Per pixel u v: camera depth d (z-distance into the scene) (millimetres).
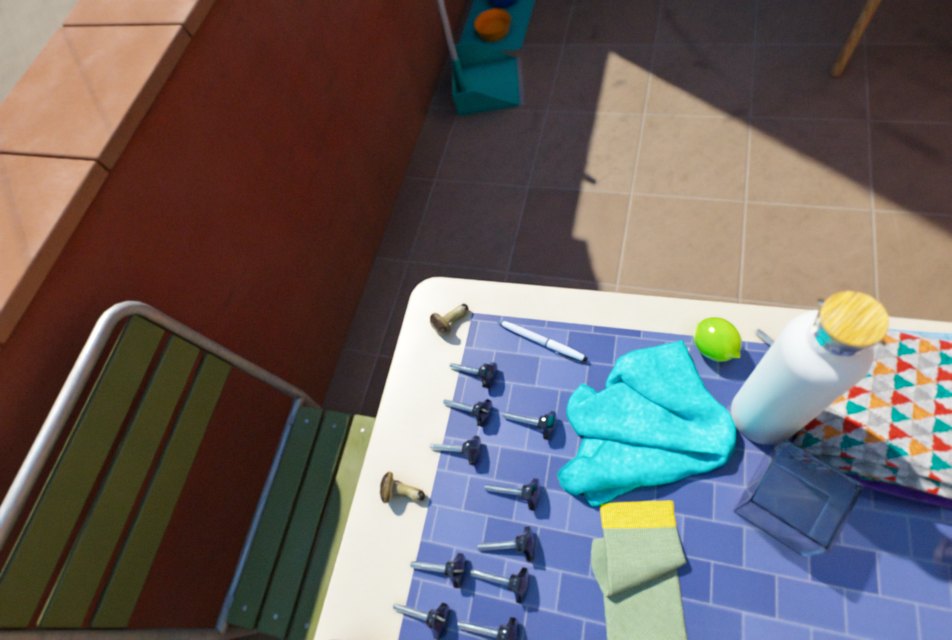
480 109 1986
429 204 1863
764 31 1900
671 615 588
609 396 685
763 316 711
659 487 648
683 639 577
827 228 1545
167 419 881
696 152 1741
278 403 1405
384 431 746
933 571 563
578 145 1846
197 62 1018
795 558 591
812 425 621
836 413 606
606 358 728
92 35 994
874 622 555
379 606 653
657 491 646
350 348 1682
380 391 1600
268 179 1251
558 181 1798
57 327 836
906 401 583
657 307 745
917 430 569
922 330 666
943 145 1584
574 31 2084
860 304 433
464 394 745
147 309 844
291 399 1459
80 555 767
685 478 646
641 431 652
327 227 1511
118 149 870
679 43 1953
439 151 1957
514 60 2079
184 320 1072
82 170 834
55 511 738
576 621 606
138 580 843
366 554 681
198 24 984
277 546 1008
